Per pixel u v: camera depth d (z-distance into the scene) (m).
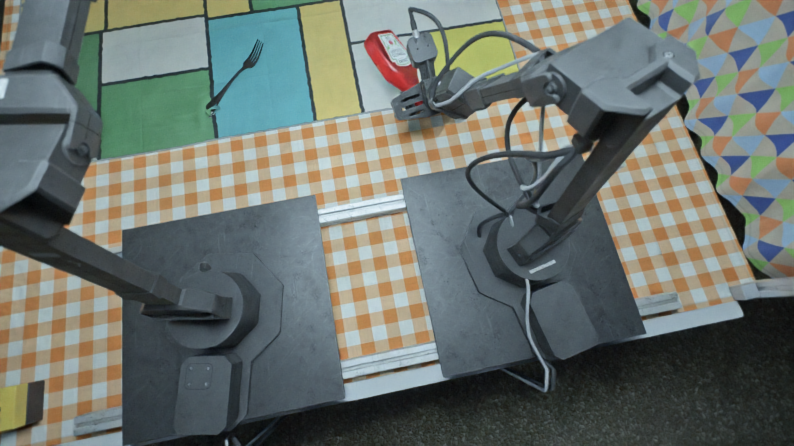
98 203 0.744
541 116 0.421
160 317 0.515
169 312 0.484
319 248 0.684
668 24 0.809
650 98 0.289
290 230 0.693
